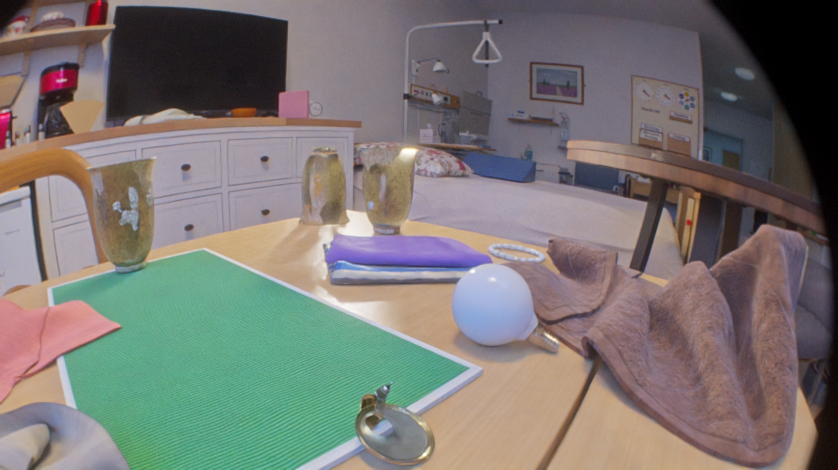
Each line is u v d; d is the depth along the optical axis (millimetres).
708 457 148
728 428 150
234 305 310
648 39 2732
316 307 309
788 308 151
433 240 460
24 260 942
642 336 221
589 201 1572
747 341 186
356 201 2368
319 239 526
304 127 1780
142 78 1433
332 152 589
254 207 1715
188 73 1601
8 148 829
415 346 256
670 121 2945
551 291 314
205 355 237
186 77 1602
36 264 983
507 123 4143
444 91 3467
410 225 624
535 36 3525
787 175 2793
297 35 2139
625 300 251
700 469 142
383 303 330
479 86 3975
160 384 205
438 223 2013
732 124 4383
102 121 1477
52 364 219
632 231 1437
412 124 3270
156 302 313
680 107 2810
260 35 1808
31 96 1135
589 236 1560
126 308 300
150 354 234
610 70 3167
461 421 193
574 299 320
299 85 2298
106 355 229
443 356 245
